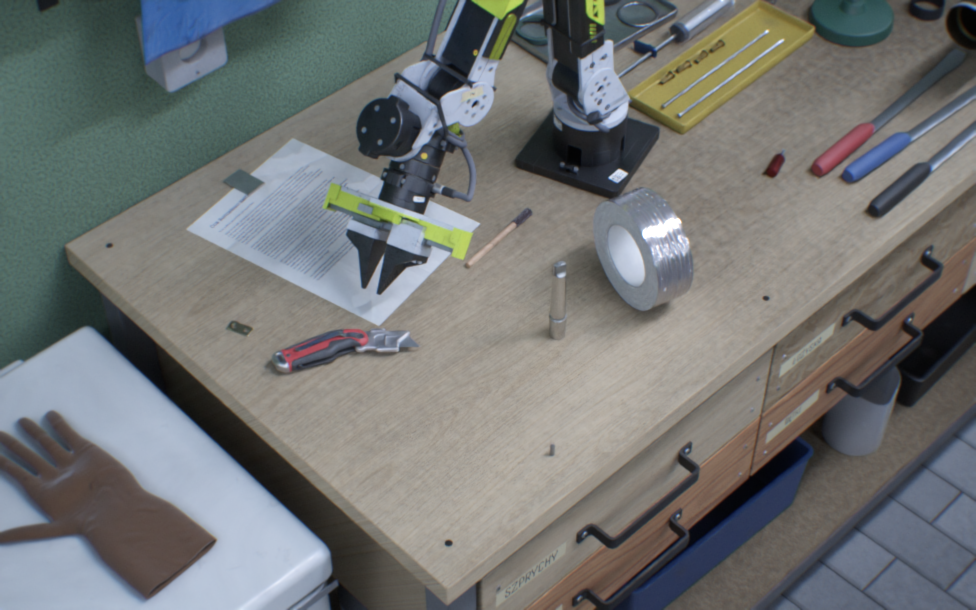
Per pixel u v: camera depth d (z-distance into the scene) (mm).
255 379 1772
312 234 1935
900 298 2151
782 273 1889
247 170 2018
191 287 1873
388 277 1791
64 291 1973
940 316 2850
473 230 1941
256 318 1837
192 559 1673
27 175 1826
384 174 1770
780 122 2085
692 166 2023
